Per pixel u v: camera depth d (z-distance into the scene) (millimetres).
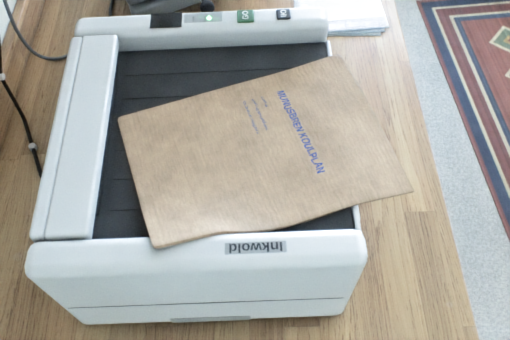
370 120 605
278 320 653
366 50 897
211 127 606
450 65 1870
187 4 932
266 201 549
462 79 1832
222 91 635
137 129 609
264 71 656
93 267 490
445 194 1592
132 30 662
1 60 781
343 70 642
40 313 669
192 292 543
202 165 578
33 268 491
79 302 563
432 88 1820
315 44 678
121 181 576
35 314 669
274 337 641
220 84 647
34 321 664
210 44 680
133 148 594
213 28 661
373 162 574
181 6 932
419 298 661
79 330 655
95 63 631
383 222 720
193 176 571
